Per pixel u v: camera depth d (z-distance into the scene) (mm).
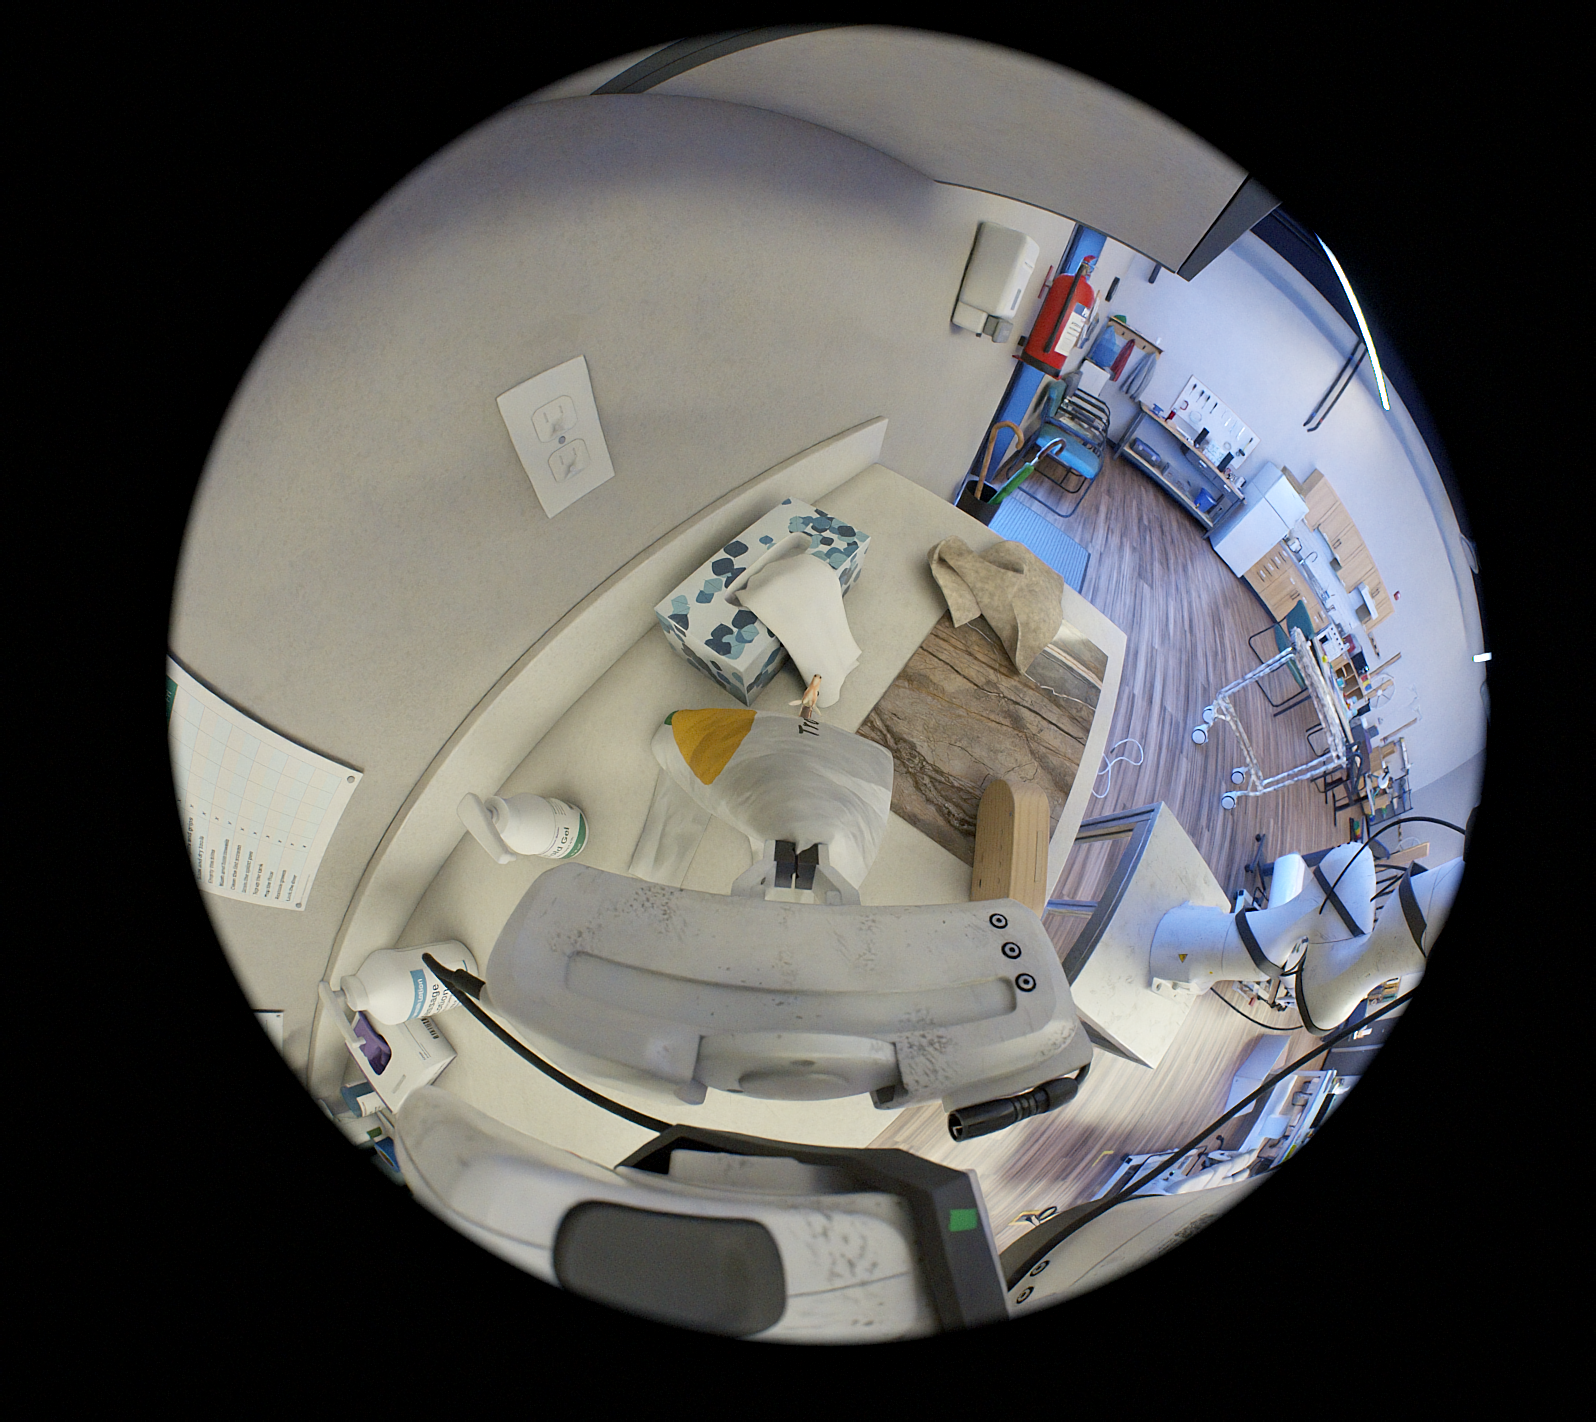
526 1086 157
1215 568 2783
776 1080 60
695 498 371
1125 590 2056
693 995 80
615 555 326
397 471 98
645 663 406
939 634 475
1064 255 507
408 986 110
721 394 291
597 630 343
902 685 435
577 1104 166
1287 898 649
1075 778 414
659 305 169
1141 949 365
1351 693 1938
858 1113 217
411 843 202
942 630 478
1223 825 1377
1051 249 446
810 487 519
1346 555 1356
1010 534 2032
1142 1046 279
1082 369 2600
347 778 126
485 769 281
